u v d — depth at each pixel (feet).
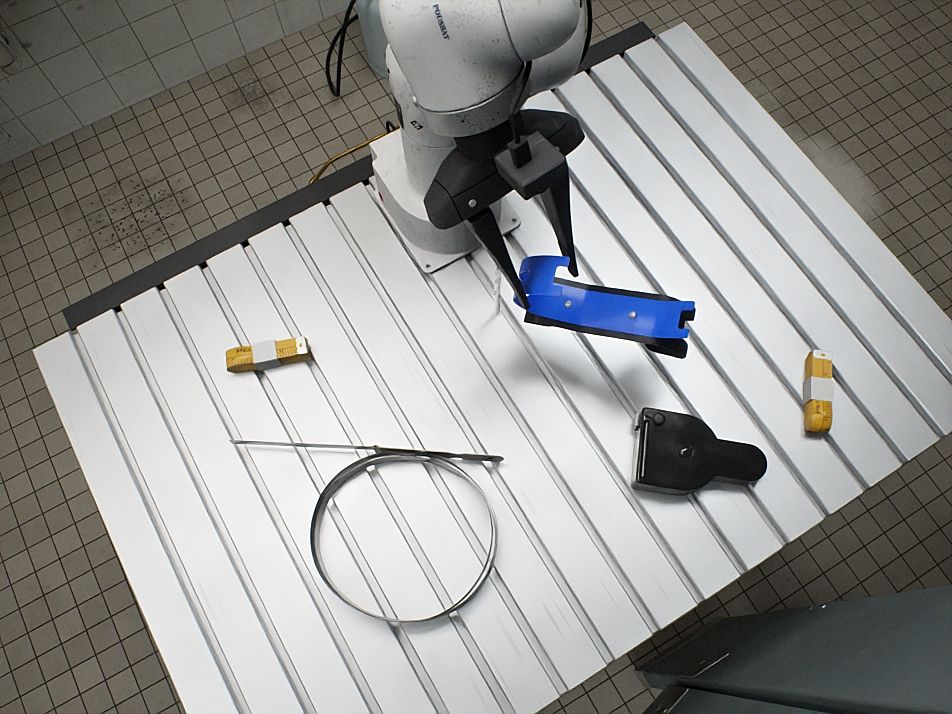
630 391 2.679
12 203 5.768
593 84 3.142
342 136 5.953
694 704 3.006
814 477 2.569
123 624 4.702
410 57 1.545
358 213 2.935
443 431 2.633
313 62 6.210
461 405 2.665
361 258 2.912
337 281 2.835
